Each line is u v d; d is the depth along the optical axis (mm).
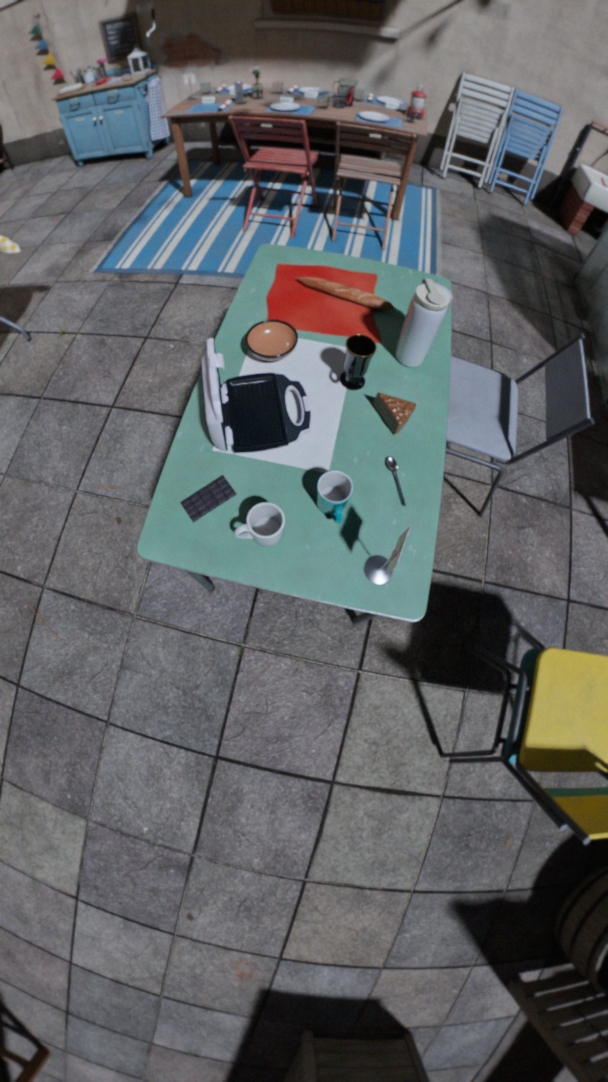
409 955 1191
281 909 1284
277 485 1008
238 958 1198
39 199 2631
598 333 2146
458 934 1215
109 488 1792
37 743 1466
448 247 2316
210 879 1323
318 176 2571
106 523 1745
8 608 1630
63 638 1601
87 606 1642
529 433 1892
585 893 1149
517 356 2039
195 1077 888
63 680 1550
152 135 2529
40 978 1069
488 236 2393
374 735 1507
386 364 1117
